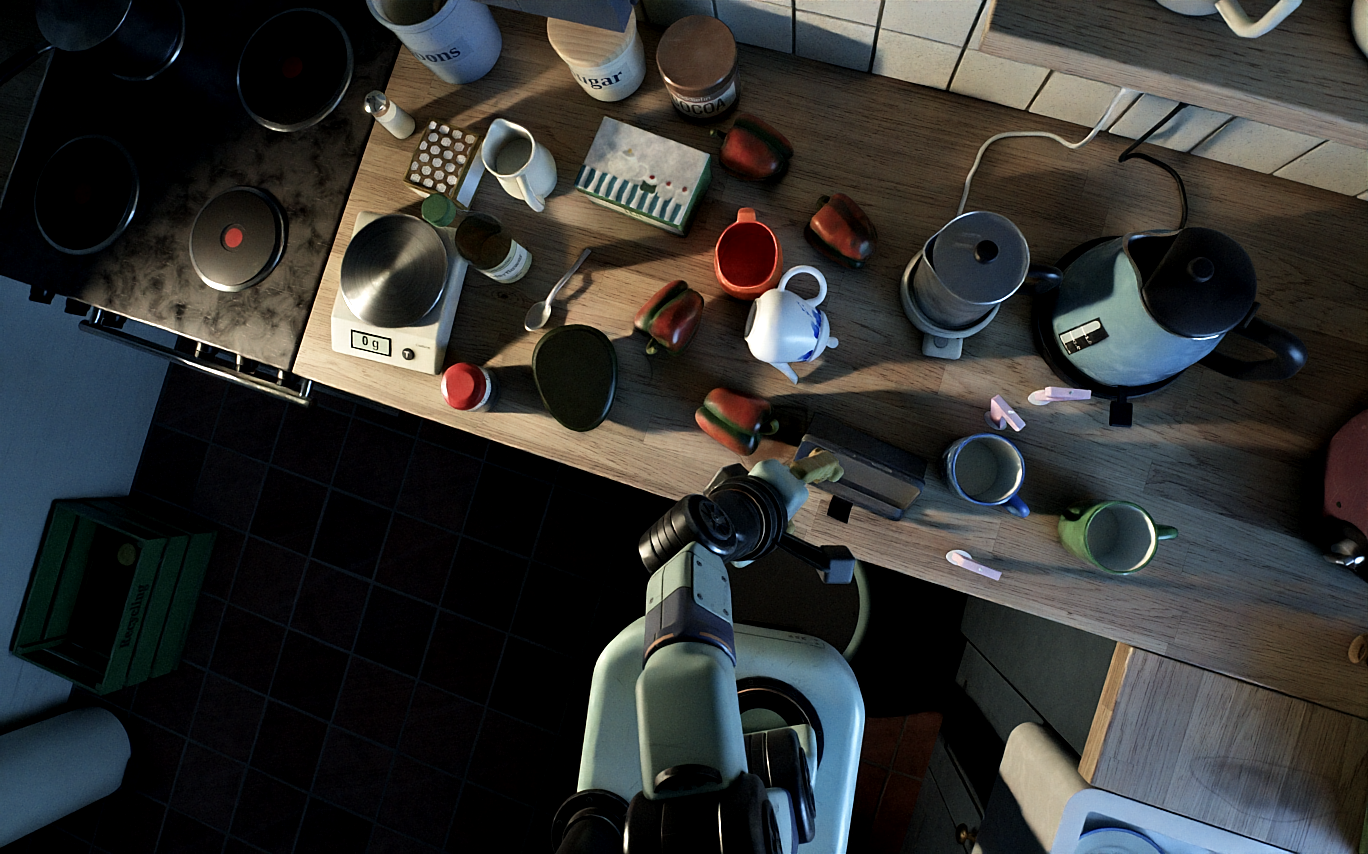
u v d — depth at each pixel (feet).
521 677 6.125
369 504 6.401
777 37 3.011
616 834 2.132
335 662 6.342
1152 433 2.835
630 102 3.196
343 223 3.332
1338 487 2.552
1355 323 2.764
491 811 6.082
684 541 1.570
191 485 6.635
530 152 3.049
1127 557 2.652
